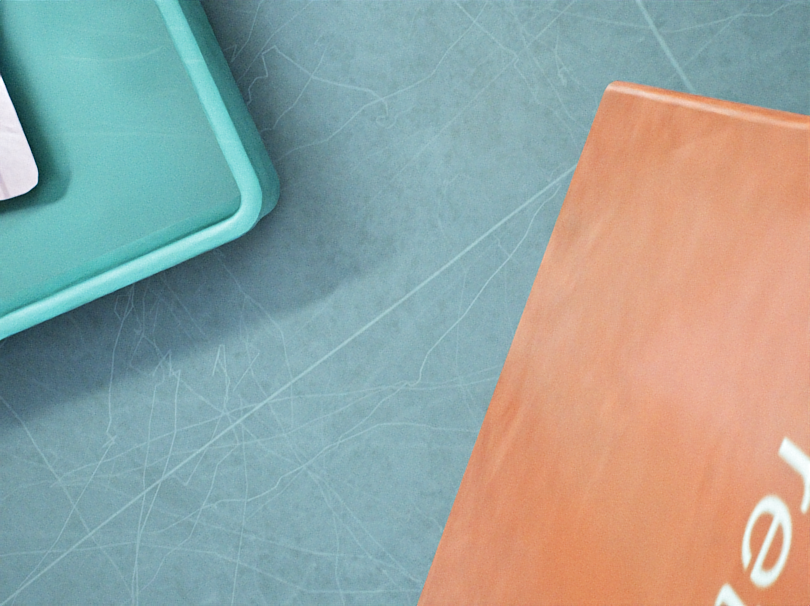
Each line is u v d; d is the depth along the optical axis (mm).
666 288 78
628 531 71
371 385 310
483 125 298
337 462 314
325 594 319
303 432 314
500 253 302
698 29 290
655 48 291
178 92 302
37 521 326
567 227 107
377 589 317
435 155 301
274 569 320
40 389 321
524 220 300
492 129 298
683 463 67
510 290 303
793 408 56
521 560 90
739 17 288
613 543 73
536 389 100
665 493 68
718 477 62
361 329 309
